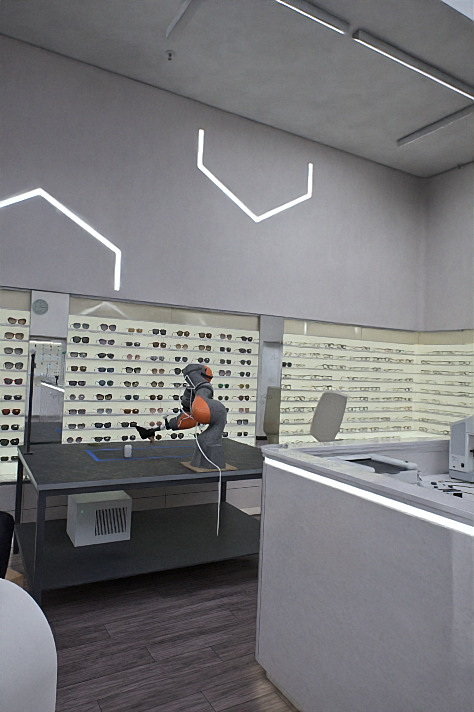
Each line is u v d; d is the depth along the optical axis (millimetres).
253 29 3596
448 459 3050
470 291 5578
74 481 2742
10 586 1625
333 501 1942
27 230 3877
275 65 4012
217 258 4729
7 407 3992
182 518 4030
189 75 4204
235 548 3419
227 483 4753
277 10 3394
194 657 2512
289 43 3733
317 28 3555
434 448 2984
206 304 4670
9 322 3857
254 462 3518
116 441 4282
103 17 3540
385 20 3444
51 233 3967
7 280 3805
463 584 1440
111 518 3437
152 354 4614
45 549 3251
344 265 5543
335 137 5205
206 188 4668
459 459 2842
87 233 4111
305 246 5264
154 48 3863
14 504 3804
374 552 1744
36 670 1492
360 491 1833
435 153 5477
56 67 3985
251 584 3384
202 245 4648
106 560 3116
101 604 3014
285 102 4563
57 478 2793
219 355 4972
